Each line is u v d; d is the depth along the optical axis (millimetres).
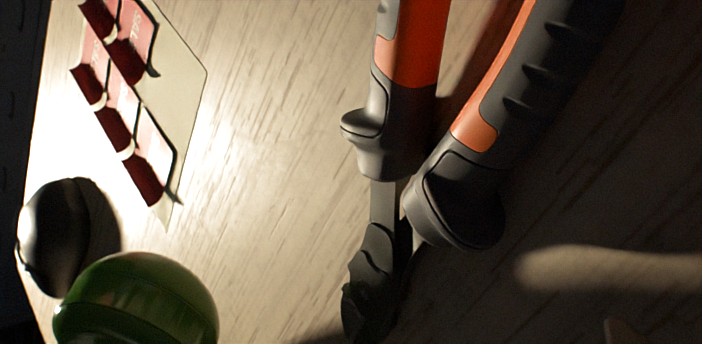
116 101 386
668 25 147
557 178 175
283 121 265
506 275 192
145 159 366
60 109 473
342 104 236
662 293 157
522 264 188
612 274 167
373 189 209
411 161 197
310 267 265
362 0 221
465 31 191
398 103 186
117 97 384
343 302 239
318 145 250
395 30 178
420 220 186
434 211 178
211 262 328
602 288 169
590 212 169
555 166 175
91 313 227
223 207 311
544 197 179
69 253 457
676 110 149
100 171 428
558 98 151
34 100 2821
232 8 281
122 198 405
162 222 365
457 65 195
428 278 216
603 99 162
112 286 233
